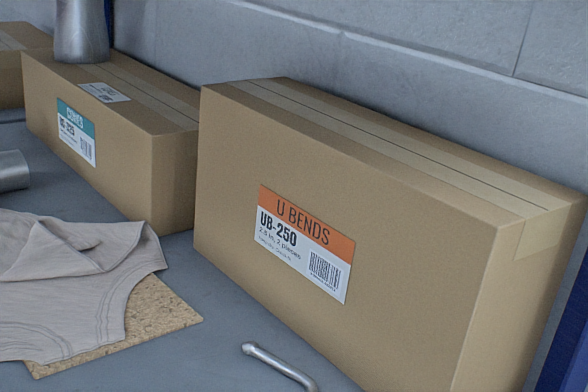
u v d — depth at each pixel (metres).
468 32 0.550
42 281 0.667
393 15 0.612
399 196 0.477
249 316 0.646
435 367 0.484
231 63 0.847
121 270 0.697
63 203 0.844
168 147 0.732
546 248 0.463
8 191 0.860
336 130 0.567
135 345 0.592
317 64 0.712
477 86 0.554
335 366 0.585
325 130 0.565
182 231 0.797
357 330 0.549
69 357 0.563
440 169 0.499
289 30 0.739
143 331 0.607
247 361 0.583
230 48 0.841
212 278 0.705
